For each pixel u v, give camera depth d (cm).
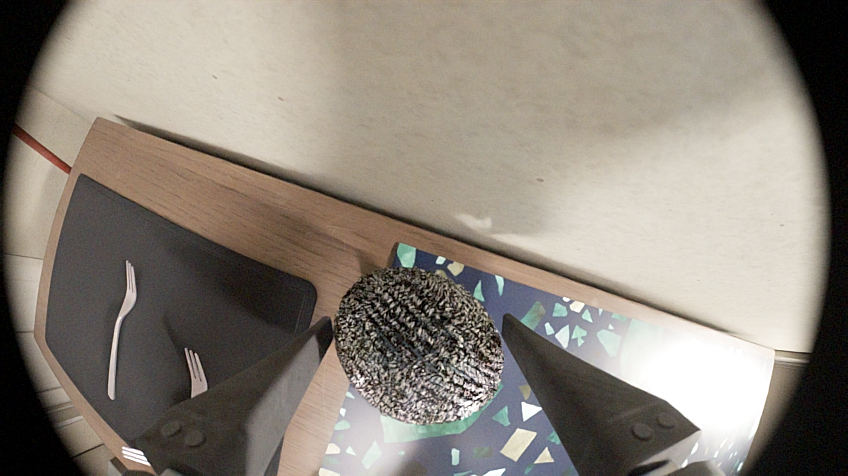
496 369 9.0
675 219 6.9
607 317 15.6
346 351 8.9
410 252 16.4
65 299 14.0
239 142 16.8
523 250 19.2
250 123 12.6
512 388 14.6
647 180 6.1
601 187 7.6
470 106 6.6
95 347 13.4
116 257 15.5
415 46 5.2
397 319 8.4
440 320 9.3
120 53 7.1
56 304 13.7
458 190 12.7
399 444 13.7
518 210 12.3
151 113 16.1
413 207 18.4
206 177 17.4
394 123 8.7
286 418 5.6
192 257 15.8
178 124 17.1
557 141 6.5
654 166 5.4
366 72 6.5
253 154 18.9
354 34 5.2
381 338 8.5
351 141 11.3
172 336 14.5
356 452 13.5
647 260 11.4
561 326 15.5
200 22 5.2
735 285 8.7
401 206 19.2
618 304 15.9
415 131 8.8
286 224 16.7
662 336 15.2
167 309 14.9
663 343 15.1
